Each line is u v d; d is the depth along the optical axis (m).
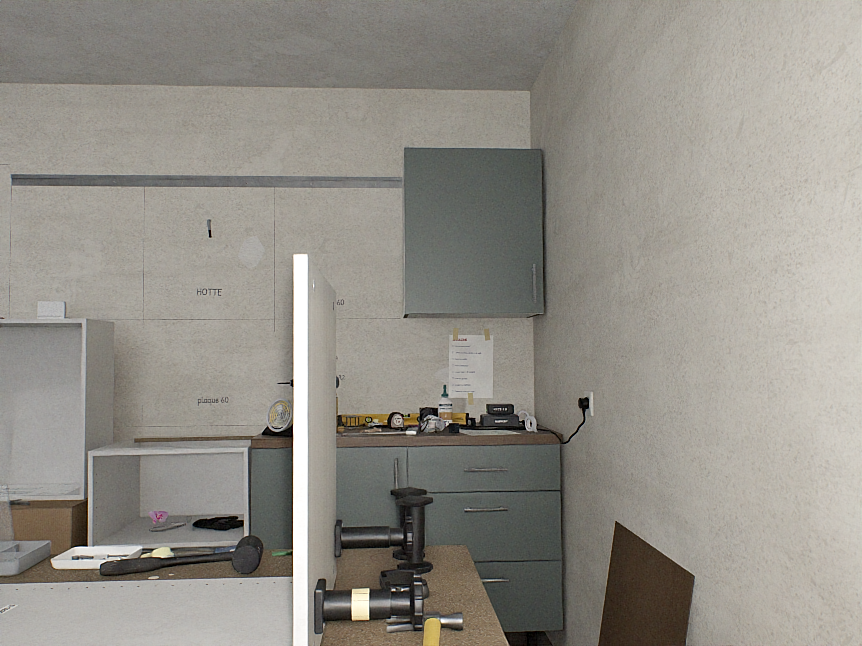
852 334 1.147
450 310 3.266
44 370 3.351
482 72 3.453
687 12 1.766
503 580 2.911
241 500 3.470
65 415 3.348
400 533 1.485
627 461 2.223
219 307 3.553
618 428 2.307
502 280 3.286
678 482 1.834
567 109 2.934
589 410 2.603
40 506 2.890
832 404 1.199
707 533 1.669
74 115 3.553
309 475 0.999
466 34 3.048
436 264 3.272
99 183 3.543
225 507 3.465
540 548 2.969
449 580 1.538
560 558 2.972
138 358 3.519
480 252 3.286
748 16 1.470
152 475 3.451
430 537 2.945
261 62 3.317
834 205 1.191
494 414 3.363
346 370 3.576
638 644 1.998
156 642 1.161
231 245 3.570
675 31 1.840
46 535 2.856
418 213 3.277
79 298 3.515
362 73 3.453
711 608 1.651
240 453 3.480
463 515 2.957
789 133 1.323
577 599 2.816
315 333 1.093
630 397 2.192
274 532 2.909
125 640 1.171
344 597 1.069
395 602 1.072
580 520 2.767
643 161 2.072
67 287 3.514
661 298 1.942
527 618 2.953
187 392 3.525
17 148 3.530
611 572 2.295
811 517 1.260
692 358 1.747
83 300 3.516
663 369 1.930
